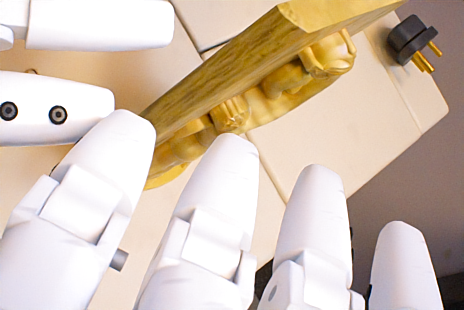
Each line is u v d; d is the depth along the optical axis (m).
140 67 0.383
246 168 0.118
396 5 0.256
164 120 0.274
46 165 0.330
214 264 0.094
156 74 0.388
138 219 0.351
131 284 0.336
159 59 0.393
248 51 0.223
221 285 0.087
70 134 0.117
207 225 0.101
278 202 0.411
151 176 0.343
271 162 0.418
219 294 0.085
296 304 0.093
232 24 0.439
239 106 0.280
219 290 0.085
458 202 0.736
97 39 0.124
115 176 0.096
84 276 0.076
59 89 0.116
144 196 0.357
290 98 0.284
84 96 0.118
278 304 0.097
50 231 0.078
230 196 0.108
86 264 0.077
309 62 0.243
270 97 0.282
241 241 0.105
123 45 0.127
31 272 0.070
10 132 0.112
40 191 0.085
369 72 0.508
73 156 0.097
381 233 0.132
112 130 0.106
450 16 0.651
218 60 0.232
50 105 0.115
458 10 0.642
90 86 0.120
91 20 0.122
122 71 0.375
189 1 0.424
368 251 0.868
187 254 0.093
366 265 0.880
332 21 0.217
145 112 0.275
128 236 0.344
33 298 0.066
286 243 0.112
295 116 0.444
